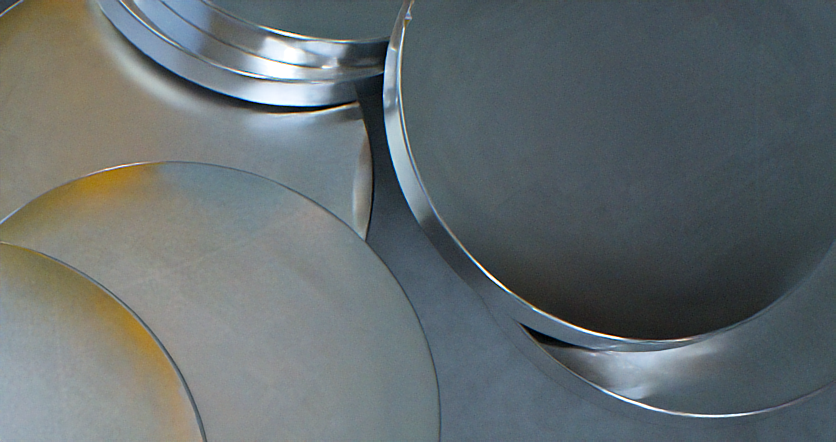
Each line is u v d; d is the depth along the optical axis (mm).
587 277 331
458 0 334
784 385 355
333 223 321
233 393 313
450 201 328
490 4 336
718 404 354
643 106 338
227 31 356
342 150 368
